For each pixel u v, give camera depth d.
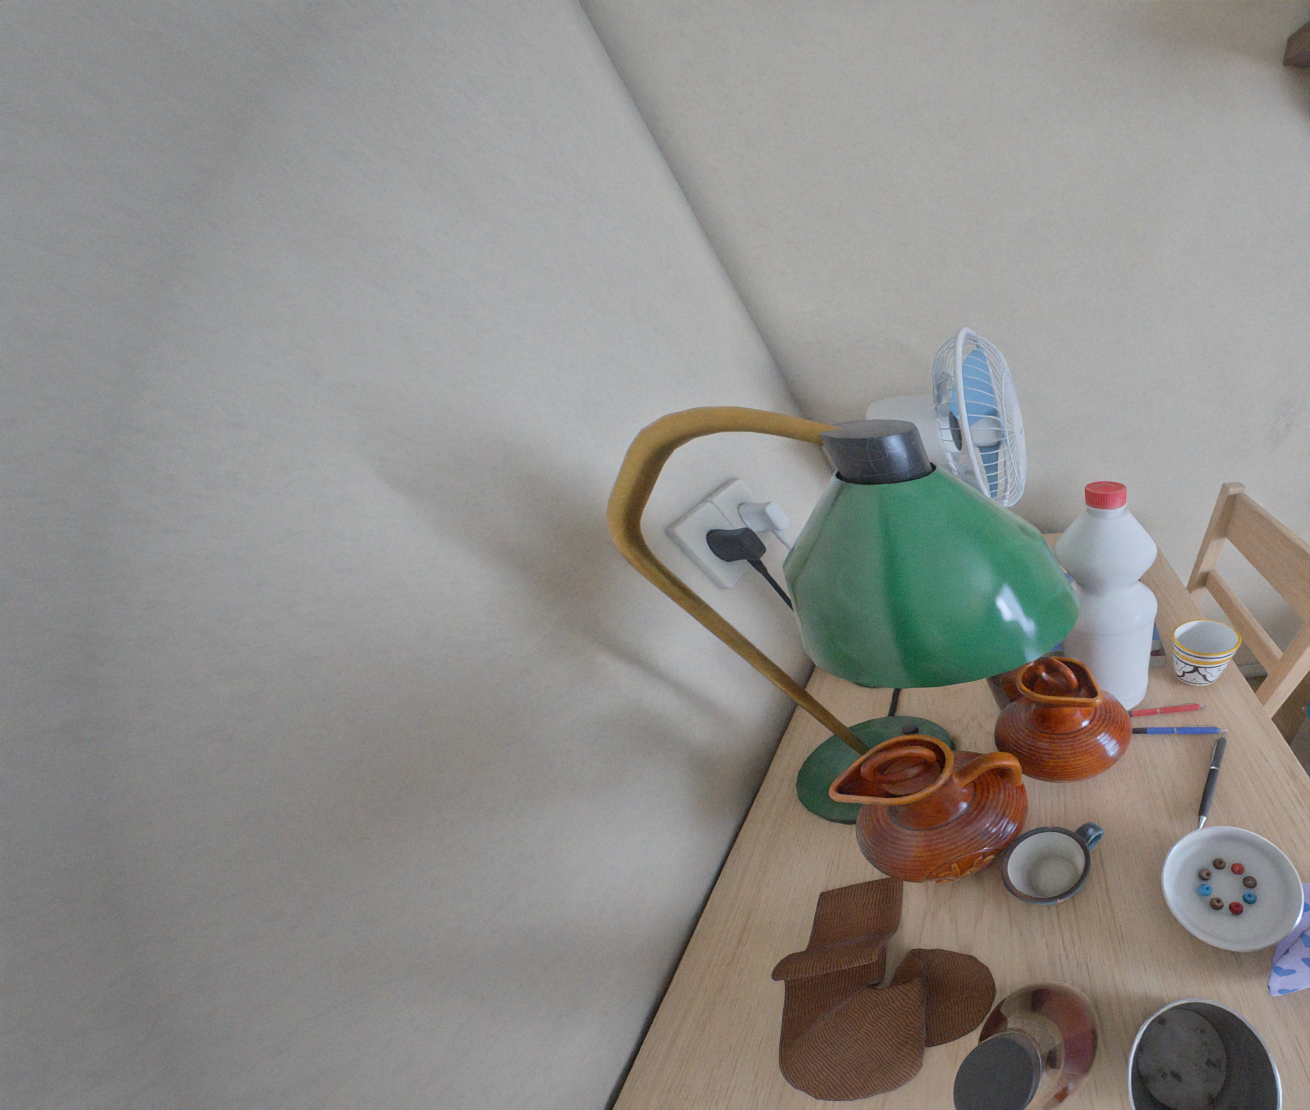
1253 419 0.820
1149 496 0.916
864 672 0.239
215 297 0.187
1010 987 0.322
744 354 0.565
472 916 0.231
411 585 0.230
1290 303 0.681
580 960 0.275
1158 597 0.732
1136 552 0.346
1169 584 0.764
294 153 0.216
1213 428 0.821
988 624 0.234
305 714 0.191
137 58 0.179
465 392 0.268
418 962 0.211
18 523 0.143
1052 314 0.645
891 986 0.296
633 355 0.395
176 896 0.158
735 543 0.438
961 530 0.220
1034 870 0.378
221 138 0.196
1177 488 0.911
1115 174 0.543
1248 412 0.807
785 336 0.616
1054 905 0.366
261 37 0.212
